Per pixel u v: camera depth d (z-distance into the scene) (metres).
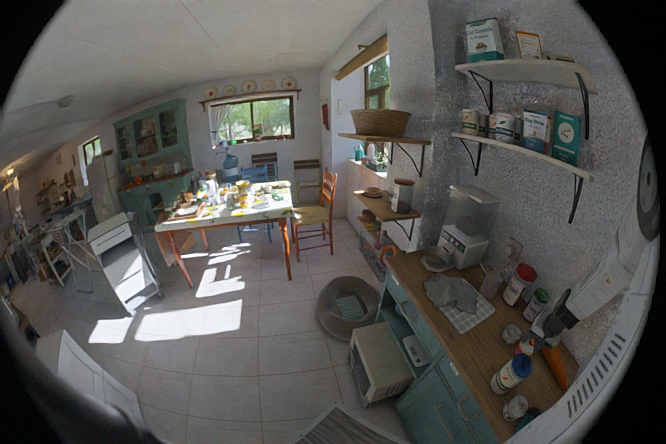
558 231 0.400
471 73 0.536
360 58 1.428
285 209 1.564
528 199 0.537
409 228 1.128
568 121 0.239
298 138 3.234
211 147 2.986
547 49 0.198
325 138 2.989
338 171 2.848
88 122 1.673
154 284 1.613
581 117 0.198
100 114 1.707
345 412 0.337
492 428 0.202
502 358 0.372
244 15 0.900
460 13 0.494
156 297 1.597
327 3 0.857
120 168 2.412
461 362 0.412
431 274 0.779
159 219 1.415
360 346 0.911
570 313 0.179
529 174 0.514
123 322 1.212
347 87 2.334
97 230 1.070
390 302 1.038
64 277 1.422
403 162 1.103
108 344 0.936
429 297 0.666
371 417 0.809
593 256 0.230
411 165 1.029
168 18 0.599
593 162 0.202
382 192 1.318
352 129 2.612
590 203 0.243
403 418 0.702
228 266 2.135
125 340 1.053
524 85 0.400
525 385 0.252
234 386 0.978
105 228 1.101
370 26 1.028
